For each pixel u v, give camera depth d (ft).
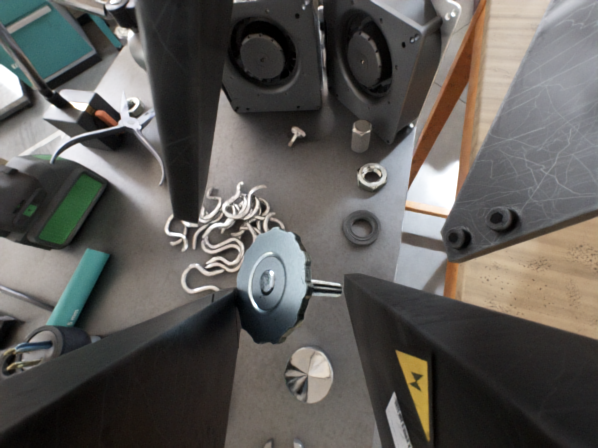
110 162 1.099
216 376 0.215
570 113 0.166
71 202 0.937
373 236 0.795
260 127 1.043
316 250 0.823
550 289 0.678
